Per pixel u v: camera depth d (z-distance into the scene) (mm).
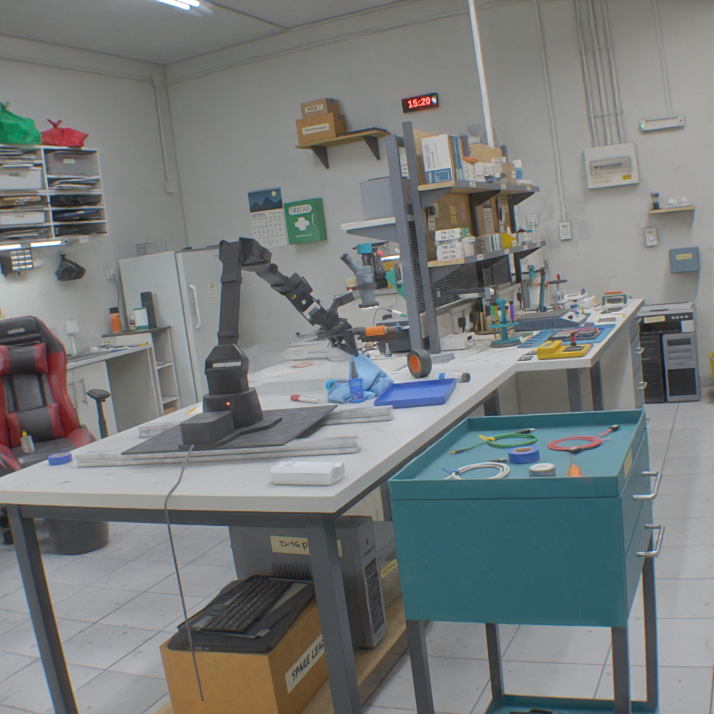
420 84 6110
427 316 3191
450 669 2378
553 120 5768
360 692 2313
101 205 5701
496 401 2572
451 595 1428
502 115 5912
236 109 6744
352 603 2165
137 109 6603
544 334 3304
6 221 4859
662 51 5388
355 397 2289
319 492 1474
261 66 6593
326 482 1510
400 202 3144
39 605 1863
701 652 2228
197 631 1887
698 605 2515
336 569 1546
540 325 3494
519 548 1365
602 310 3949
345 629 1562
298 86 6496
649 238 5610
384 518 3174
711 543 2981
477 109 5976
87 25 5473
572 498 1318
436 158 3135
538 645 2442
